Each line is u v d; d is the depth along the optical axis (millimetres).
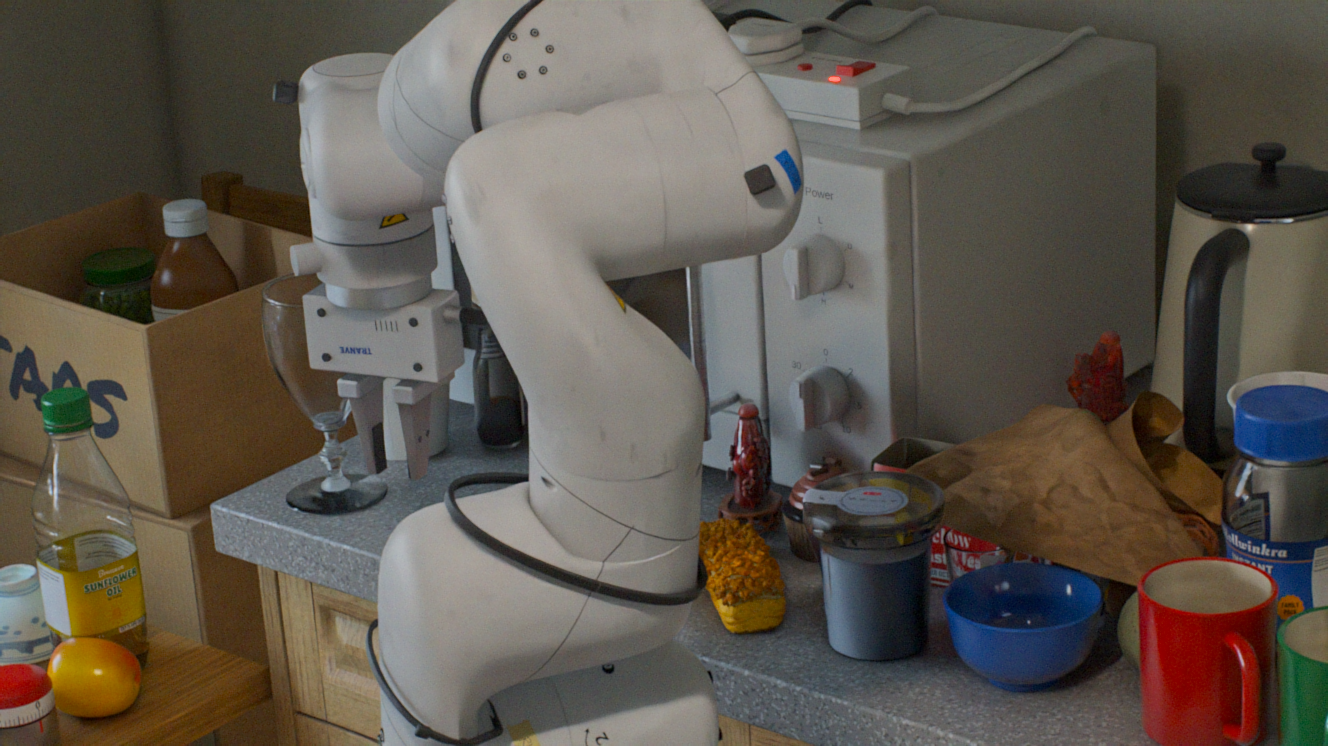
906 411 2059
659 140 1382
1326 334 2043
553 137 1371
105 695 2211
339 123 1694
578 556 1423
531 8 1456
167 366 2538
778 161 1395
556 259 1345
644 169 1374
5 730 2159
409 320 1819
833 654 1913
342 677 2241
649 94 1478
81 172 3075
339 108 1701
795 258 2013
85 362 2593
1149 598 1743
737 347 2119
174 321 2533
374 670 1456
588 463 1389
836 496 1897
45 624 2337
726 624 1952
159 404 2540
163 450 2555
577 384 1362
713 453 2168
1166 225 2400
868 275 2020
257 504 2198
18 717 2158
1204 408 1998
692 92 1412
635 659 1510
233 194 3006
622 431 1376
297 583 2233
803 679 1882
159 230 2870
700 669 1525
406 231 1799
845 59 2127
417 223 1804
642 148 1377
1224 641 1723
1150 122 2245
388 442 2255
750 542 2003
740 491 2081
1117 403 2179
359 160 1691
